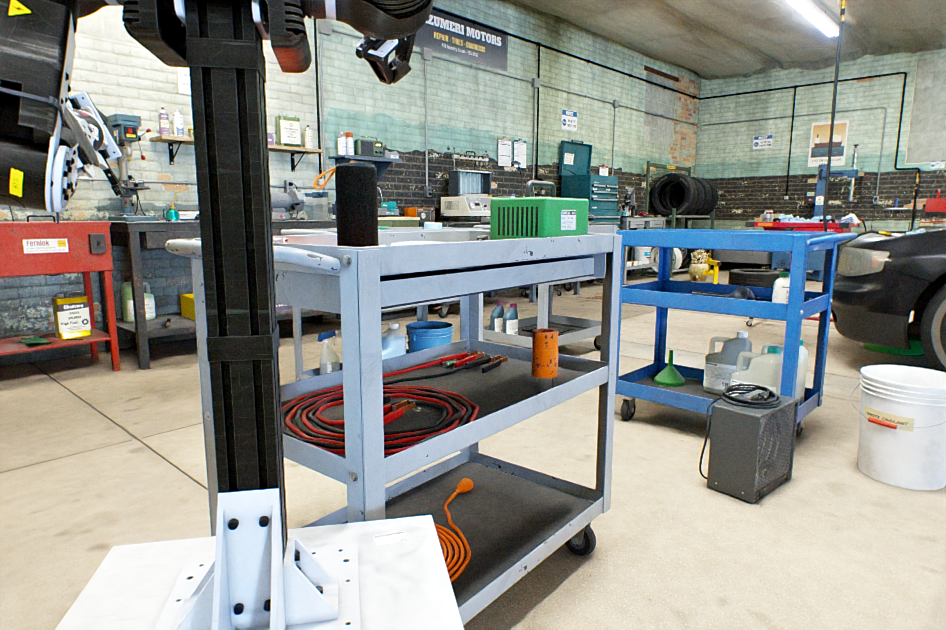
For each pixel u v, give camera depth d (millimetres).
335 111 5198
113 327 3558
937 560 1638
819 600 1467
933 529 1799
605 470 1607
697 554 1664
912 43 8029
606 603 1454
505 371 1651
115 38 3938
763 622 1387
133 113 4063
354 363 911
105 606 706
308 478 2138
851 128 8939
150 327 3791
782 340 4505
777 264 8785
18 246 3174
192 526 1808
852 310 3398
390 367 1644
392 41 873
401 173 5803
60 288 3870
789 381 2205
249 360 607
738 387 2151
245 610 639
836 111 9023
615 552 1673
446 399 1364
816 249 2249
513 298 6728
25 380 3385
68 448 2406
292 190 4703
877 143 8742
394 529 880
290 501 1966
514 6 6713
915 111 8400
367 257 887
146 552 819
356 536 861
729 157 10174
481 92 6481
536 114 7206
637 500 1978
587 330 3917
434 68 5960
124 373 3537
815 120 9245
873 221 8885
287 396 1396
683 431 2609
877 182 8777
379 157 5271
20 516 1865
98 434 2559
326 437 1142
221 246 594
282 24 538
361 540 850
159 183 4231
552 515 1602
